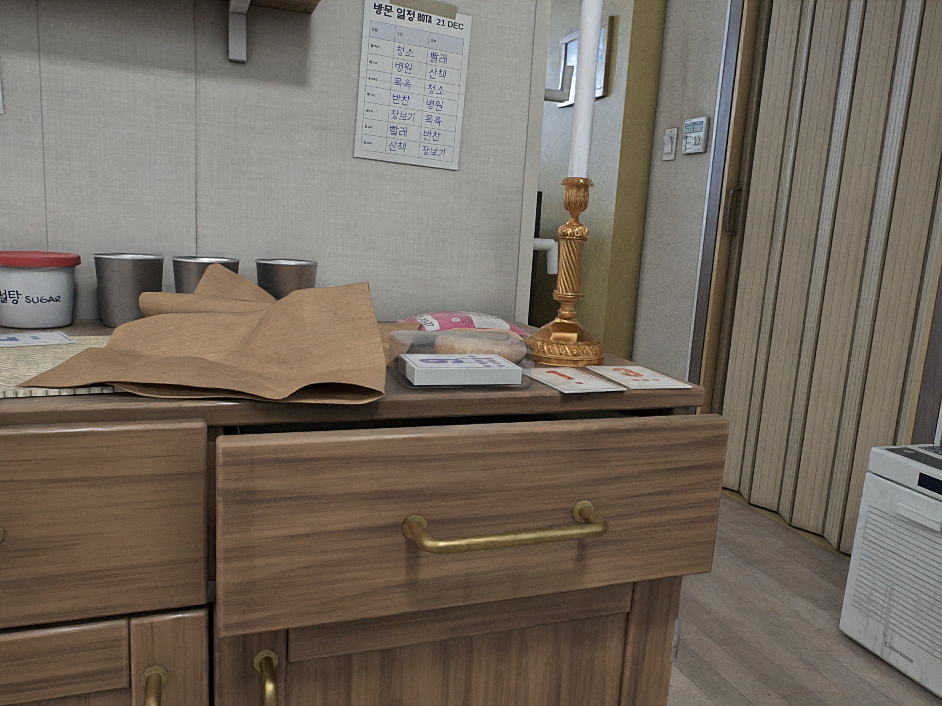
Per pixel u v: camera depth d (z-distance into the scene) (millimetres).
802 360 2415
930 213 2006
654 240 3018
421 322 782
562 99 1011
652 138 3015
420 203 915
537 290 3686
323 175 869
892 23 2100
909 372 2066
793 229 2419
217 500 453
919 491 1588
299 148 854
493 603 588
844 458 2245
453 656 591
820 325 2309
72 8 753
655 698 666
